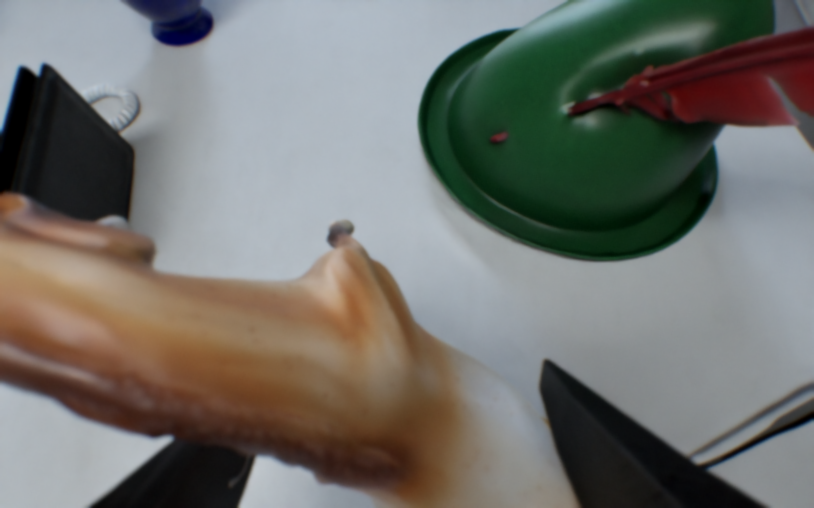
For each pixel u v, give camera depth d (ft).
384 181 1.010
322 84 1.137
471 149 0.973
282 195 0.988
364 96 1.122
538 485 0.275
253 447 0.201
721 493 0.196
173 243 0.930
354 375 0.244
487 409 0.297
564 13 0.811
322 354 0.239
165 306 0.193
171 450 0.238
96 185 0.846
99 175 0.861
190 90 1.118
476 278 0.910
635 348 0.854
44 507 0.718
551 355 0.844
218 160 1.025
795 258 0.947
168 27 1.137
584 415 0.262
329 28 1.229
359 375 0.246
